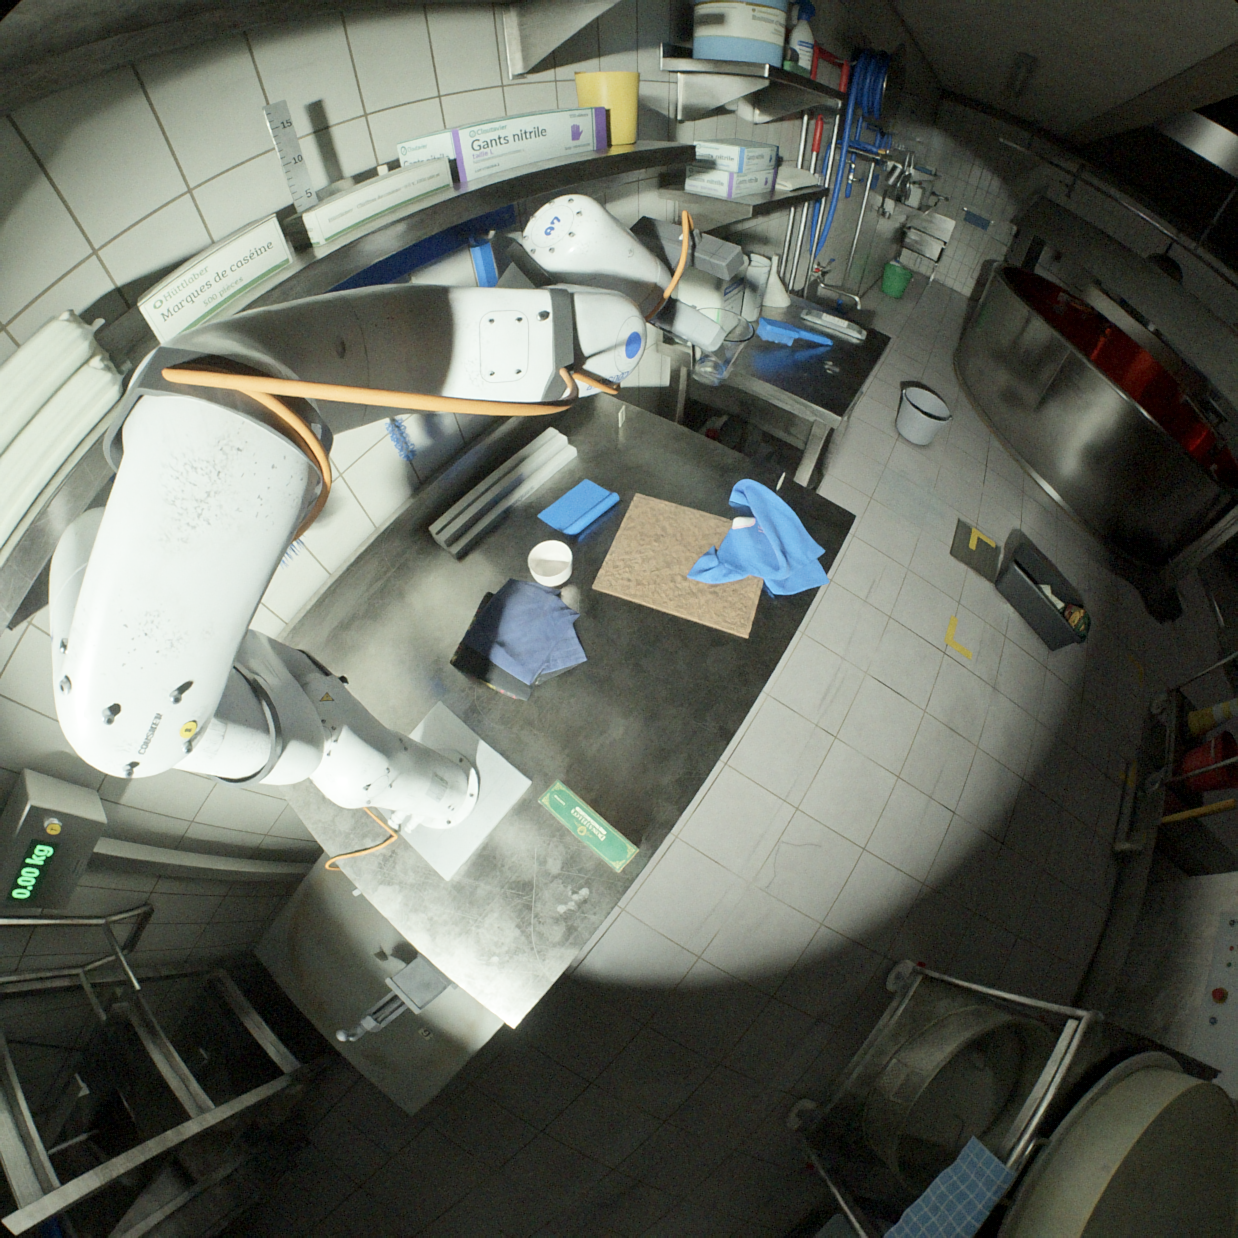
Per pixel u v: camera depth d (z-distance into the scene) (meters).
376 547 0.767
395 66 0.248
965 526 2.030
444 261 0.552
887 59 0.695
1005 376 2.126
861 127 1.185
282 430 0.125
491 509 0.875
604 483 0.924
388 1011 0.631
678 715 0.710
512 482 0.885
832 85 0.879
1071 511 2.063
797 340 1.208
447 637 0.774
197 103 0.131
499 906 0.579
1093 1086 0.290
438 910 0.572
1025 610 1.727
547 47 0.308
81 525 0.125
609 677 0.739
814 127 1.017
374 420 0.229
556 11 0.250
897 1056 0.826
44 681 0.279
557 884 0.596
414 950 0.848
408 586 0.823
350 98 0.249
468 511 0.849
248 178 0.239
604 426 1.007
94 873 0.381
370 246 0.262
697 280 0.976
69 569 0.109
